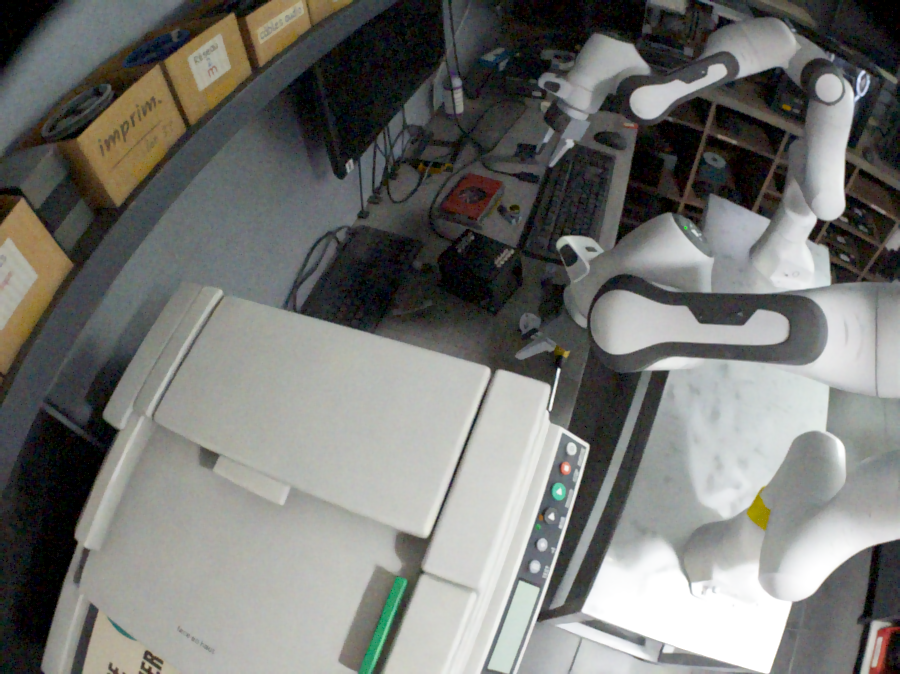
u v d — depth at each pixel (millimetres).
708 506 923
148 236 584
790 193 993
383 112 914
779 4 1245
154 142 355
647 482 956
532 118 1352
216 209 704
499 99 1410
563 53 1548
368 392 444
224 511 426
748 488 932
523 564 452
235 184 725
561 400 934
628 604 850
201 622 378
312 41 482
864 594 1490
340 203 1078
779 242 1088
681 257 517
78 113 336
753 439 980
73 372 515
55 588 426
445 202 1185
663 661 1283
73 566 414
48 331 298
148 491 435
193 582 395
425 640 359
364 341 468
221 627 376
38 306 291
